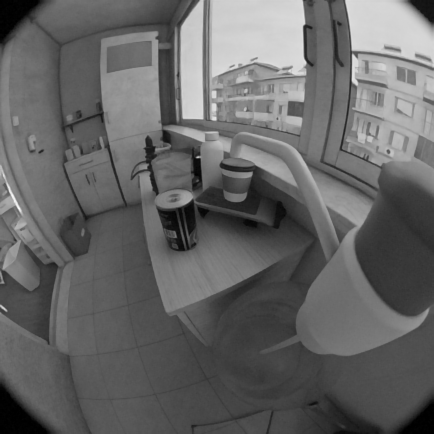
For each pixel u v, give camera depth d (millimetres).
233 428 277
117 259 1227
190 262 328
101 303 858
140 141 1533
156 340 725
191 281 290
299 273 483
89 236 1387
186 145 1236
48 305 663
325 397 348
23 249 711
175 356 657
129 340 687
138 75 1088
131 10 487
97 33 620
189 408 384
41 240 794
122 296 945
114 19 522
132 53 890
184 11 605
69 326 612
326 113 305
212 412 372
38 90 456
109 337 665
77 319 686
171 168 795
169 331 789
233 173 355
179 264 322
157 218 451
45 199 835
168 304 246
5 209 699
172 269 311
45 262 974
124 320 796
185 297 261
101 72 854
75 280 958
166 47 1131
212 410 383
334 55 198
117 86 1049
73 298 816
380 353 177
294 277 512
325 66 233
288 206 460
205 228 418
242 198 404
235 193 387
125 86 1095
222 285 284
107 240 1411
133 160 1608
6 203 695
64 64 649
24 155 513
